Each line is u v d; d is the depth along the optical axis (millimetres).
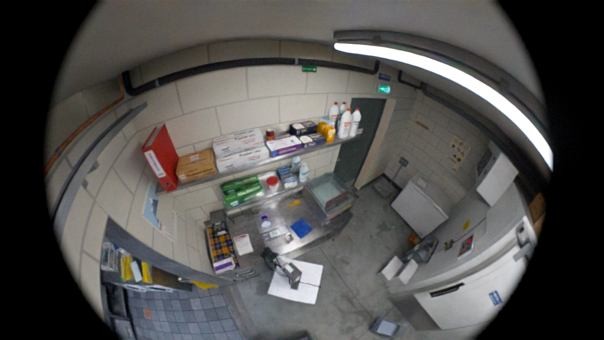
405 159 2660
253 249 1216
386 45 277
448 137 1679
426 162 2229
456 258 590
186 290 1039
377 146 2339
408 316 759
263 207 1622
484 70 75
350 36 361
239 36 513
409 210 2201
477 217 666
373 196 2903
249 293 1363
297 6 205
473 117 1074
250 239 1299
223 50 613
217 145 804
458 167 1558
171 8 88
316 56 899
